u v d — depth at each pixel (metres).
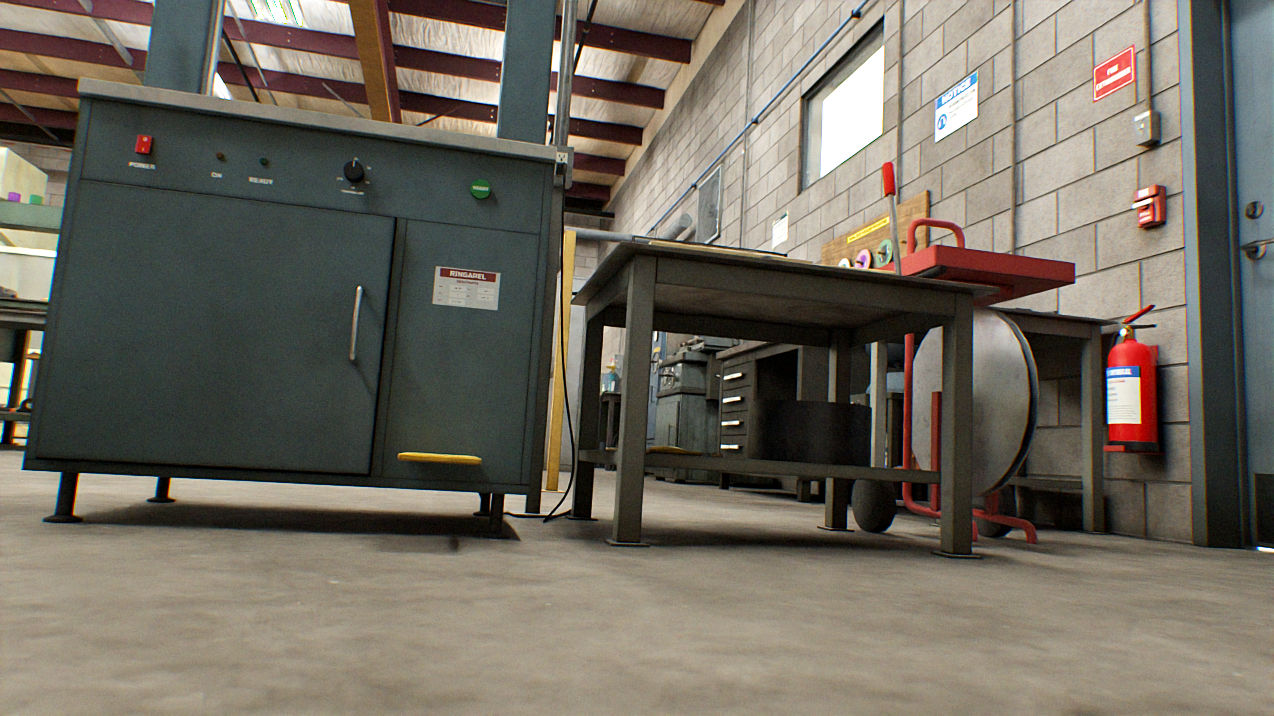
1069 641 0.903
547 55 1.946
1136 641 0.927
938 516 2.192
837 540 1.986
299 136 1.552
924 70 4.429
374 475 1.514
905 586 1.258
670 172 9.956
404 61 9.898
